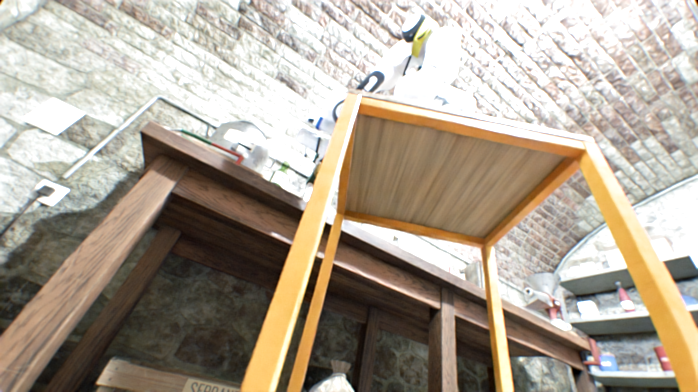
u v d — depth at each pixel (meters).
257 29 1.614
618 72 1.740
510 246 2.560
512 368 1.986
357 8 1.601
